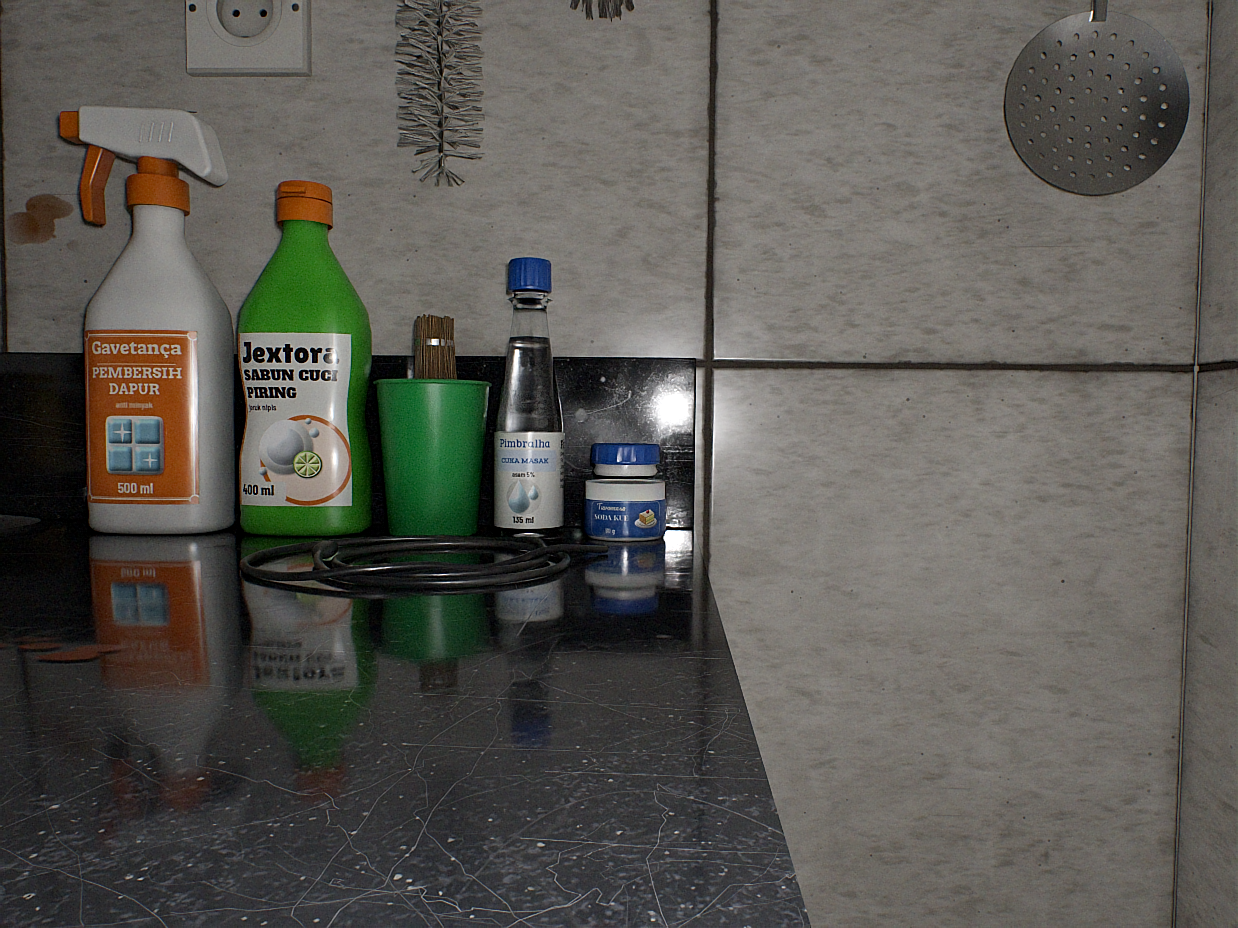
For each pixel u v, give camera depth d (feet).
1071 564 1.974
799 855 2.024
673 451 1.917
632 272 1.974
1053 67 1.833
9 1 1.992
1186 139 1.923
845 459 1.980
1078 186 1.819
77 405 1.955
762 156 1.954
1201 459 1.922
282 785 0.557
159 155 1.734
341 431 1.726
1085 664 1.983
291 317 1.698
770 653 2.005
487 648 0.897
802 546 1.992
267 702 0.719
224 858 0.464
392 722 0.675
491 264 1.984
